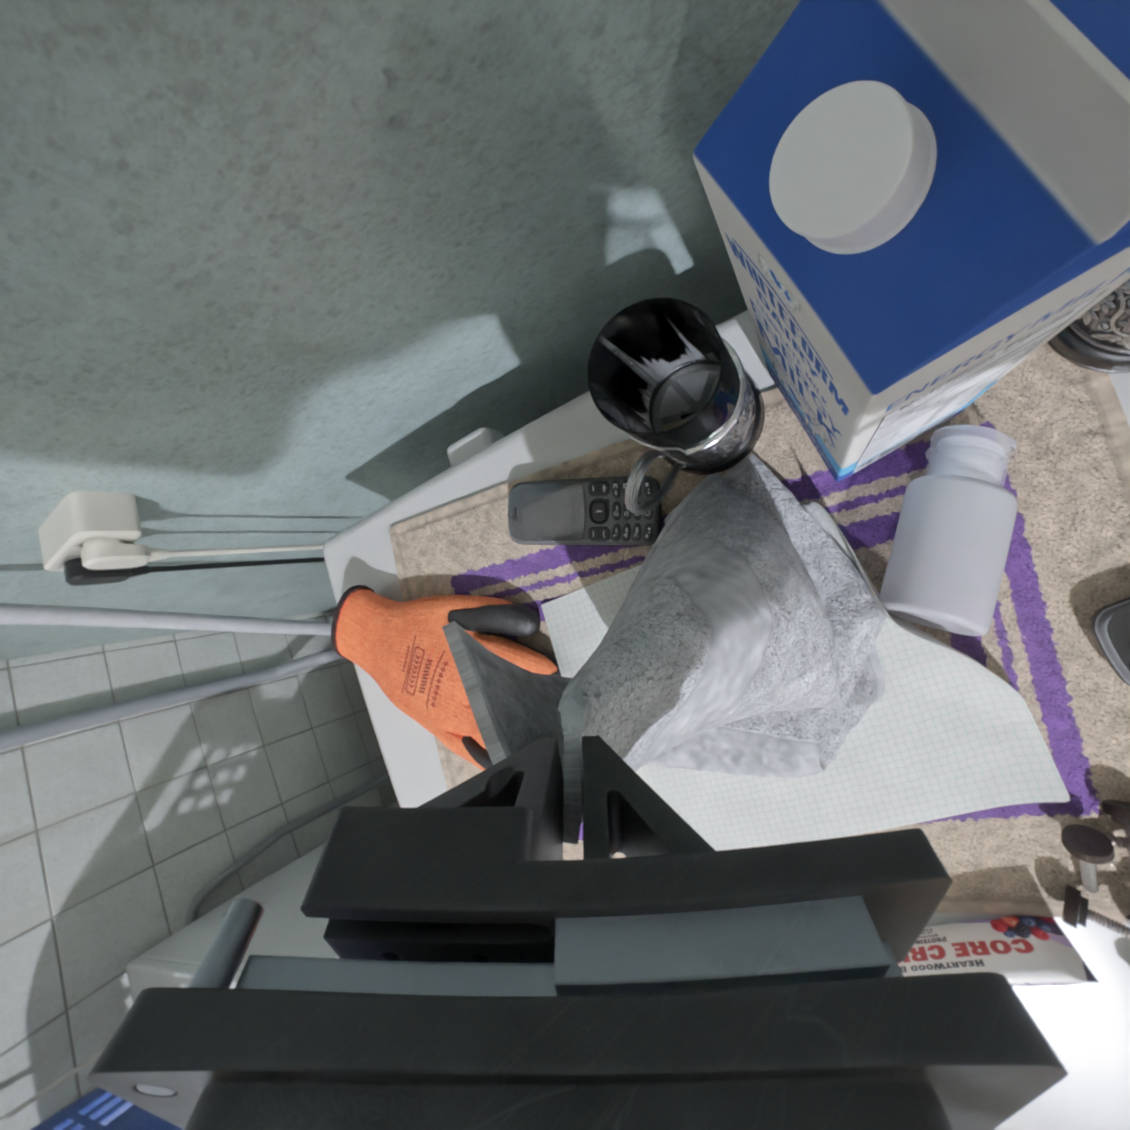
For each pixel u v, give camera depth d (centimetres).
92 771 90.4
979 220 8.7
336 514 76.9
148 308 28.2
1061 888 26.3
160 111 19.3
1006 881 27.4
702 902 6.1
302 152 23.1
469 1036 5.0
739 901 6.1
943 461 26.1
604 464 38.3
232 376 37.5
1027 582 26.9
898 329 10.3
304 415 47.2
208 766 109.2
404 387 49.3
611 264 41.2
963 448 25.7
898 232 9.7
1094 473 25.4
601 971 5.7
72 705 91.3
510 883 6.5
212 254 26.6
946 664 28.4
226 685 116.3
